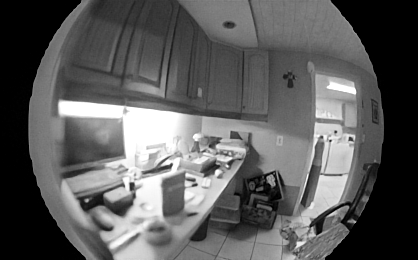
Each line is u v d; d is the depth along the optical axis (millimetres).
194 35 998
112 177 538
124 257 227
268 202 1441
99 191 432
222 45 1355
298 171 1504
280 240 1033
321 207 1462
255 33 1127
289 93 1546
